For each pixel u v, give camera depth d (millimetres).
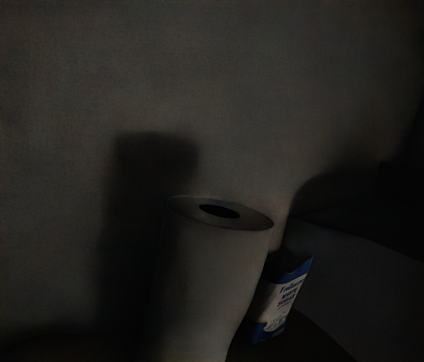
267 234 253
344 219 546
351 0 746
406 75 1158
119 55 341
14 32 278
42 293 314
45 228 312
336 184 708
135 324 391
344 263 427
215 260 240
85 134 327
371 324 406
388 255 388
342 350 390
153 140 378
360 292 409
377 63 932
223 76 436
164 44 374
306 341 376
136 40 351
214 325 240
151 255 394
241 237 239
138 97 360
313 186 623
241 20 447
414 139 1318
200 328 240
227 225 247
